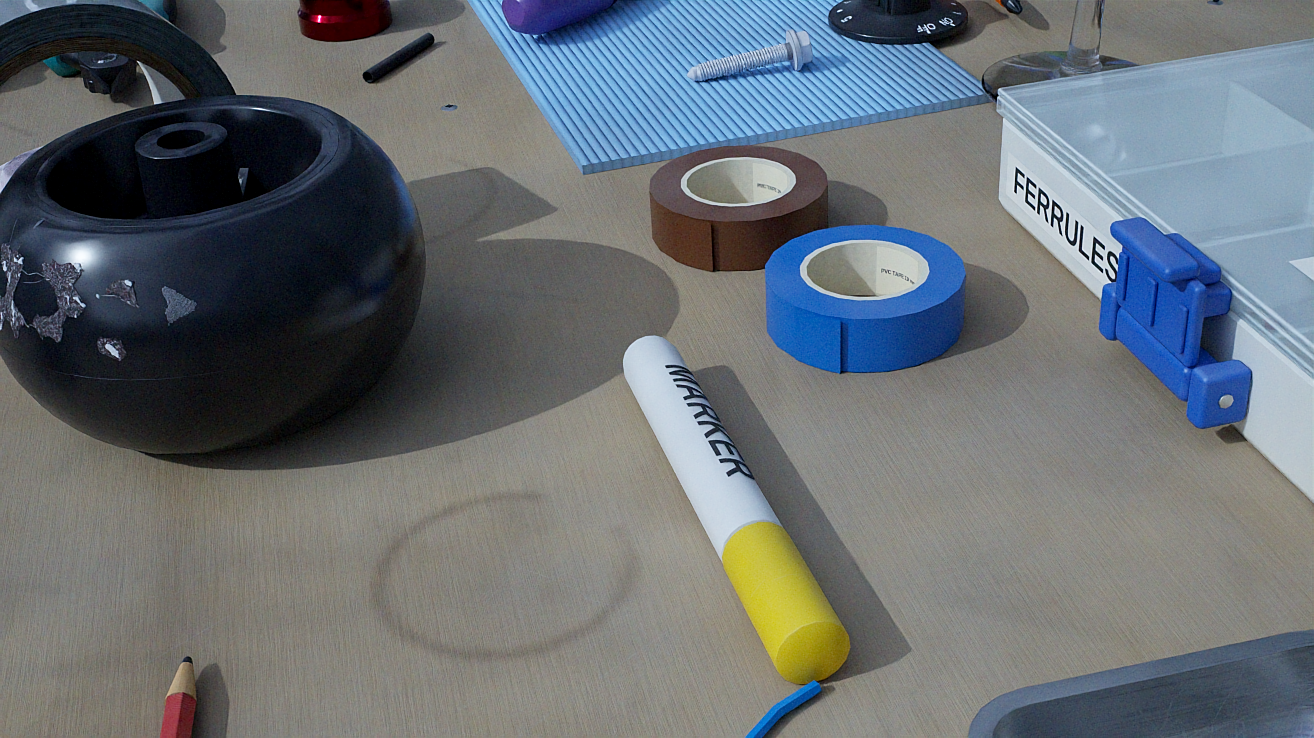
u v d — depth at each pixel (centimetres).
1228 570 40.9
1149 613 39.7
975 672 38.2
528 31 73.0
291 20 79.9
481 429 48.1
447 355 51.8
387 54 75.2
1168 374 45.7
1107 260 51.1
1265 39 71.0
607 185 61.9
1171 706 35.1
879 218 58.4
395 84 71.9
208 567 43.2
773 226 54.9
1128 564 41.3
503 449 47.2
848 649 38.0
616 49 73.0
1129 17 74.2
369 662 39.6
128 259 42.9
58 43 50.1
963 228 57.4
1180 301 44.3
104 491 46.4
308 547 43.7
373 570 42.7
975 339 51.0
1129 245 45.0
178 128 47.5
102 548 44.1
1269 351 43.3
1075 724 34.7
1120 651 38.6
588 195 61.3
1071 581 40.8
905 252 52.2
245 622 41.2
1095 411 47.2
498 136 66.5
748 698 37.9
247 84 72.9
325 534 44.1
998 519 43.1
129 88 73.3
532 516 44.3
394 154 65.5
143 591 42.5
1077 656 38.5
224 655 40.1
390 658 39.7
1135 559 41.4
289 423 46.2
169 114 50.2
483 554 43.0
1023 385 48.6
